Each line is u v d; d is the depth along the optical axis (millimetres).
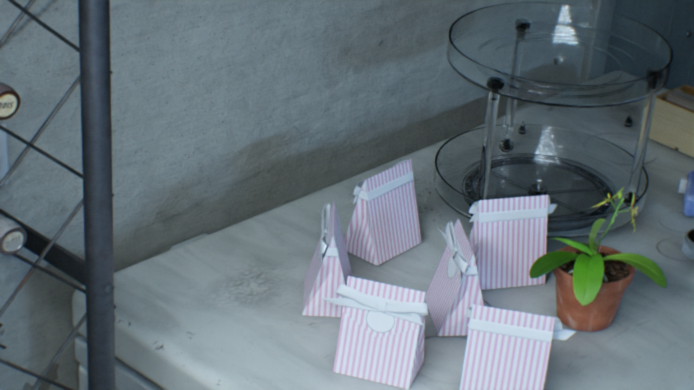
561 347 1732
